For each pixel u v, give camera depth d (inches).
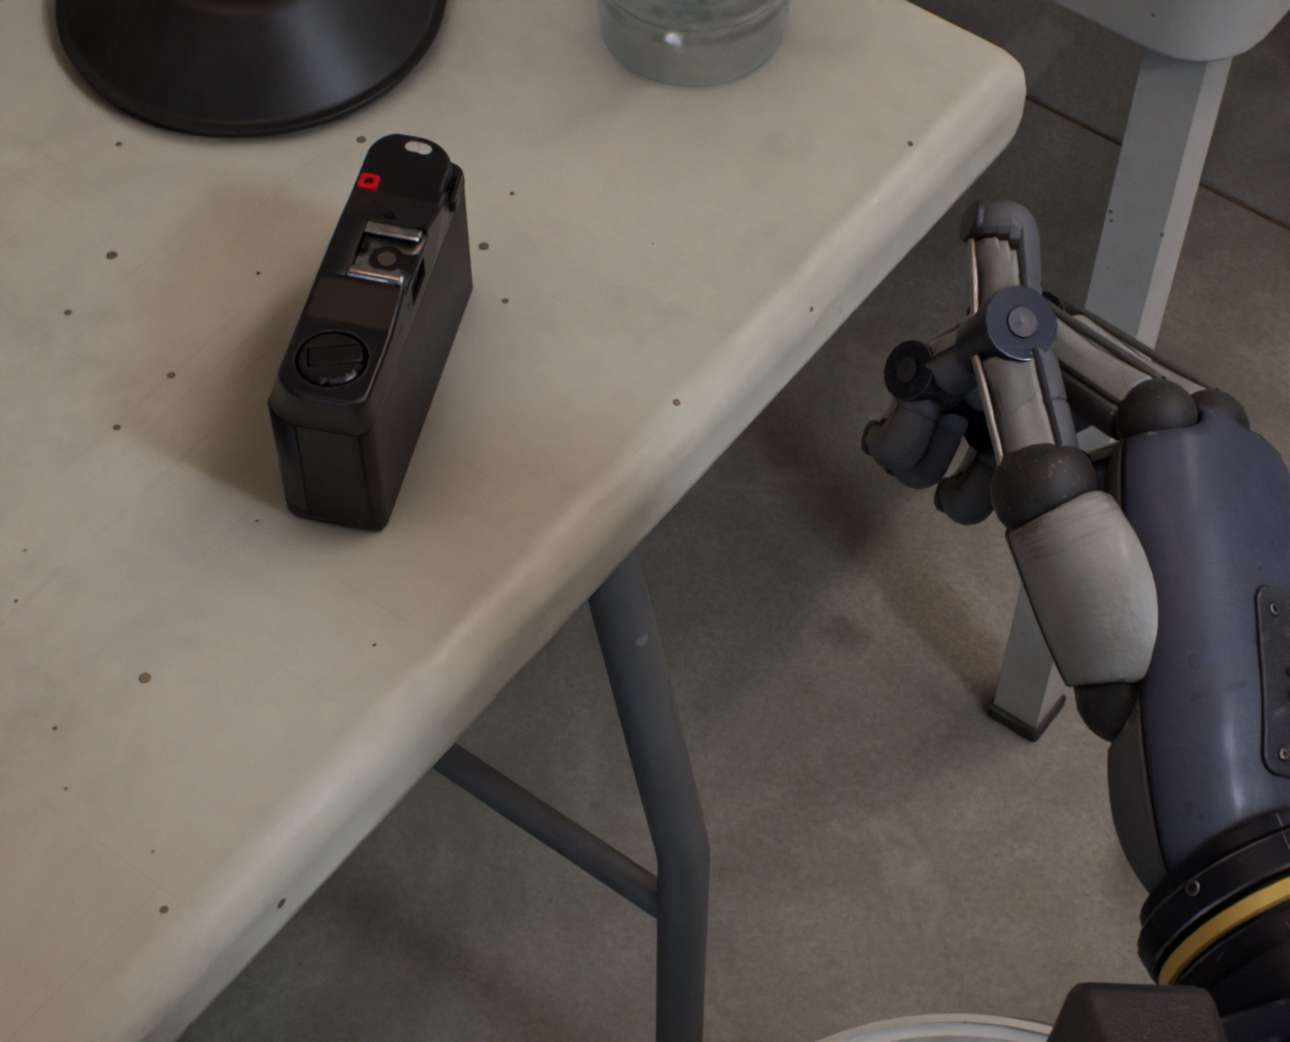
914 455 23.24
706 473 65.79
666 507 30.02
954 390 22.99
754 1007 57.01
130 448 29.20
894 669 62.32
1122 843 21.06
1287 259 70.34
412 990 57.16
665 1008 50.03
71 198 31.45
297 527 28.57
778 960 57.70
